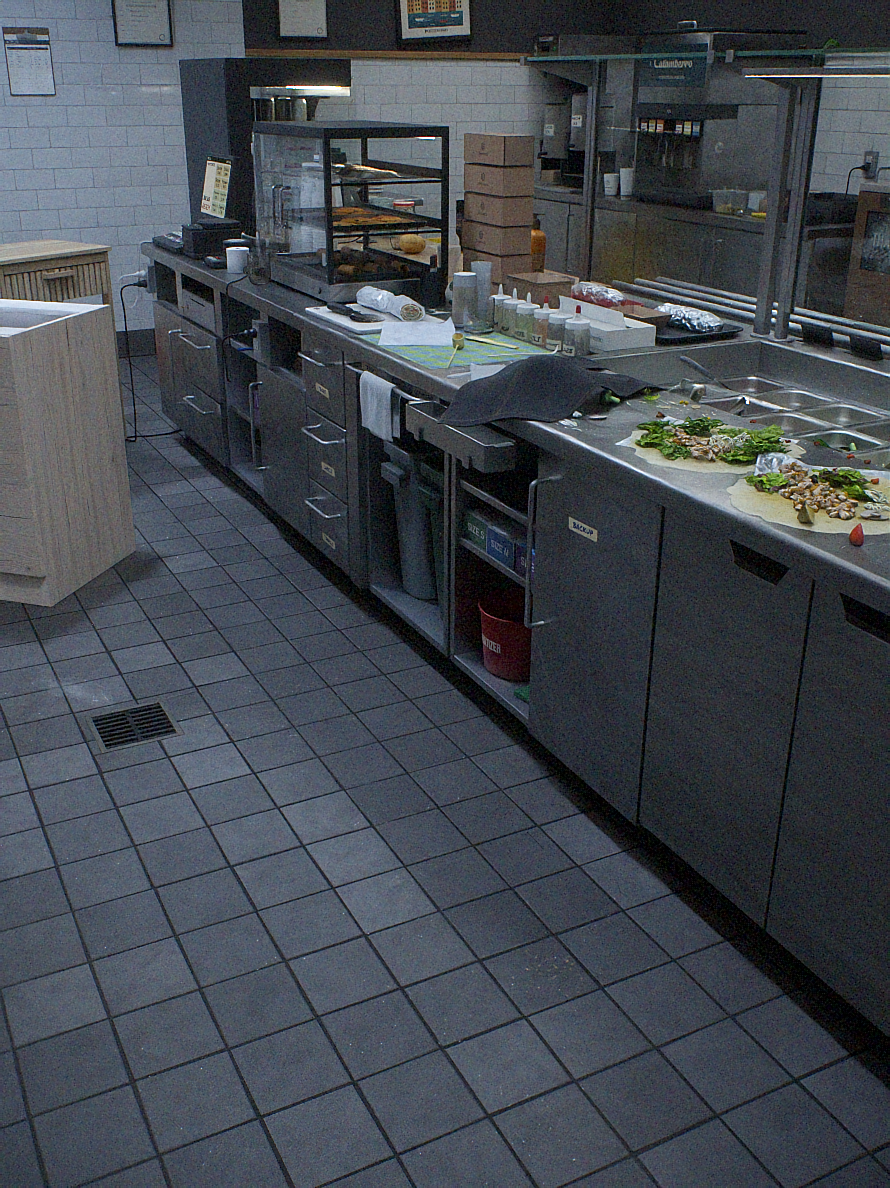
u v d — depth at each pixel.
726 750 2.036
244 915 2.264
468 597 2.970
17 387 3.303
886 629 1.704
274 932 2.216
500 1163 1.744
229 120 4.946
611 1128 1.806
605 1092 1.869
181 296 4.620
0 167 6.168
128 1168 1.736
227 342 4.262
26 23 5.987
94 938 2.199
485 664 2.941
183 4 6.286
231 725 2.928
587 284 3.602
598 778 2.433
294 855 2.438
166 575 3.817
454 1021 2.009
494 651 2.879
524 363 2.505
